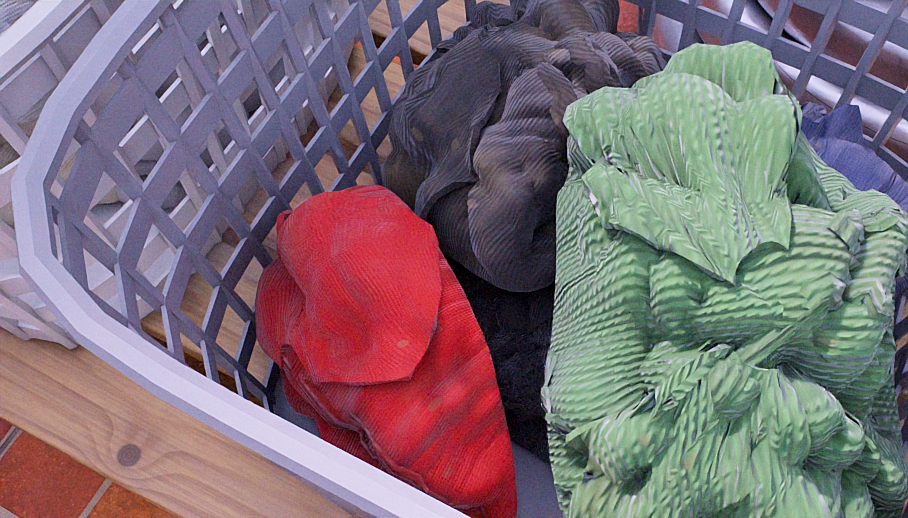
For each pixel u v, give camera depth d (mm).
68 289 350
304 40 728
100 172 414
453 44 579
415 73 563
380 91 611
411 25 611
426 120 516
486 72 523
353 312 479
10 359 627
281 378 563
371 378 458
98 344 341
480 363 474
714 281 391
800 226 391
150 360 338
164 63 431
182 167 468
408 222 490
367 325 477
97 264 649
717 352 391
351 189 538
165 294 472
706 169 404
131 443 605
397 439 460
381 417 463
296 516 587
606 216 409
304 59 523
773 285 386
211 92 467
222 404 332
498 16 580
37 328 611
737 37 611
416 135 521
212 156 600
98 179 413
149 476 596
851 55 868
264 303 534
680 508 395
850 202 442
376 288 470
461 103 520
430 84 531
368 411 466
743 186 409
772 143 406
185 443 605
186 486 594
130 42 403
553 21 544
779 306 384
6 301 540
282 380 559
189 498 591
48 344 632
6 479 961
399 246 478
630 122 415
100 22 439
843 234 393
